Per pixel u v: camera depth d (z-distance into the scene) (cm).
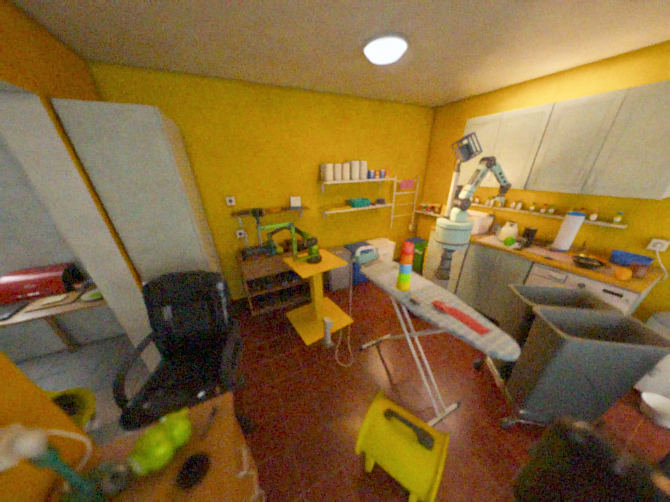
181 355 143.4
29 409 69.4
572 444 54.7
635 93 142.8
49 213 174.8
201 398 113.8
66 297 167.7
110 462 72.8
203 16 112.7
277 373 186.4
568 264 174.6
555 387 122.5
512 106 226.4
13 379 67.0
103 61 157.4
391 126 284.4
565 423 56.9
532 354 128.0
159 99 178.3
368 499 115.2
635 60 157.0
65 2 101.5
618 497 47.1
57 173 115.9
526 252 199.3
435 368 188.0
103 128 121.0
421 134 311.1
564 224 191.5
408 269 139.8
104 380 183.3
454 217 209.9
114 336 230.6
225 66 169.0
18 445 51.0
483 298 240.1
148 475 69.6
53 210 120.4
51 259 185.6
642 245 171.5
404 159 314.3
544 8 111.9
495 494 116.1
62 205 121.3
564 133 175.7
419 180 343.3
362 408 158.3
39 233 176.5
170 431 72.1
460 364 191.3
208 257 181.7
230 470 70.3
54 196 118.6
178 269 166.1
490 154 227.2
